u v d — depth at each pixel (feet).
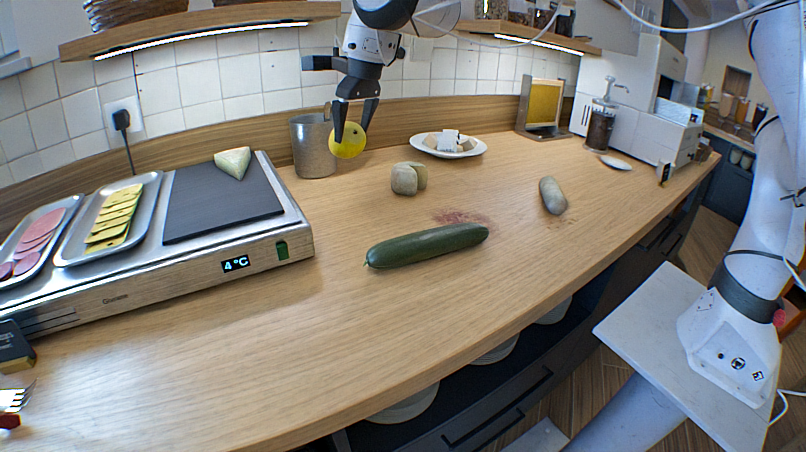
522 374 2.190
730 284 0.991
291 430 0.875
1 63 1.153
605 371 4.081
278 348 1.152
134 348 1.032
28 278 0.898
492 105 3.685
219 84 2.150
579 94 3.904
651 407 1.352
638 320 1.408
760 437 0.676
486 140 3.603
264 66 2.274
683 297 1.526
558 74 4.129
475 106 3.556
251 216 1.456
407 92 3.077
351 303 1.388
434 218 2.037
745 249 0.926
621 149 3.600
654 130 3.119
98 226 1.291
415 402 1.679
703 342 1.081
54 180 1.607
